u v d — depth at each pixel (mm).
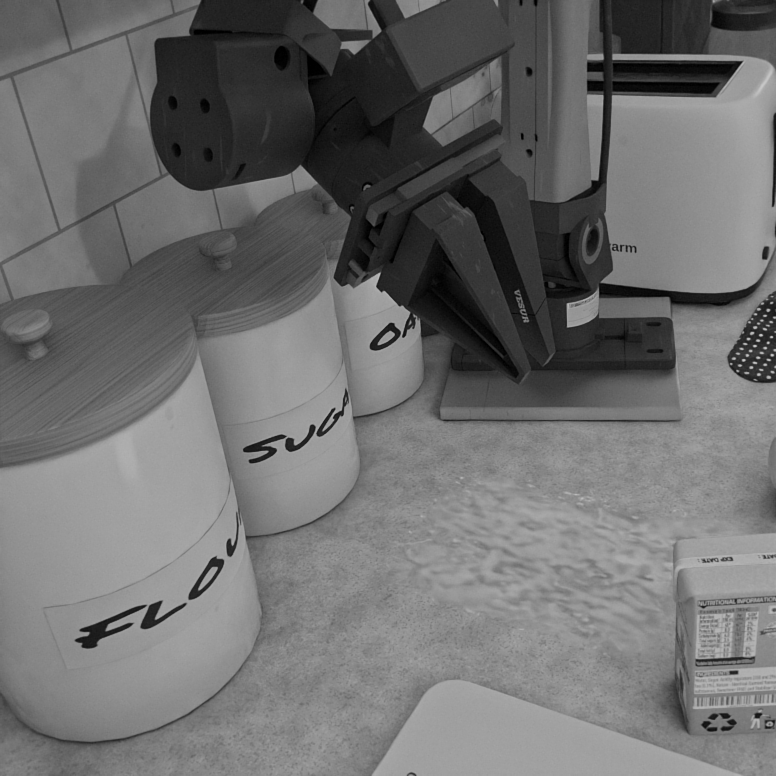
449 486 746
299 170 923
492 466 760
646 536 672
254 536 723
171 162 497
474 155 521
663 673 571
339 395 714
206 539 559
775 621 486
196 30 511
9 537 497
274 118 484
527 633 610
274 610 654
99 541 508
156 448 512
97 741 575
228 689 600
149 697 565
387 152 511
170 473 524
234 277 670
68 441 477
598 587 636
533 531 690
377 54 448
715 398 802
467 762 514
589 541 674
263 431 675
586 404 795
